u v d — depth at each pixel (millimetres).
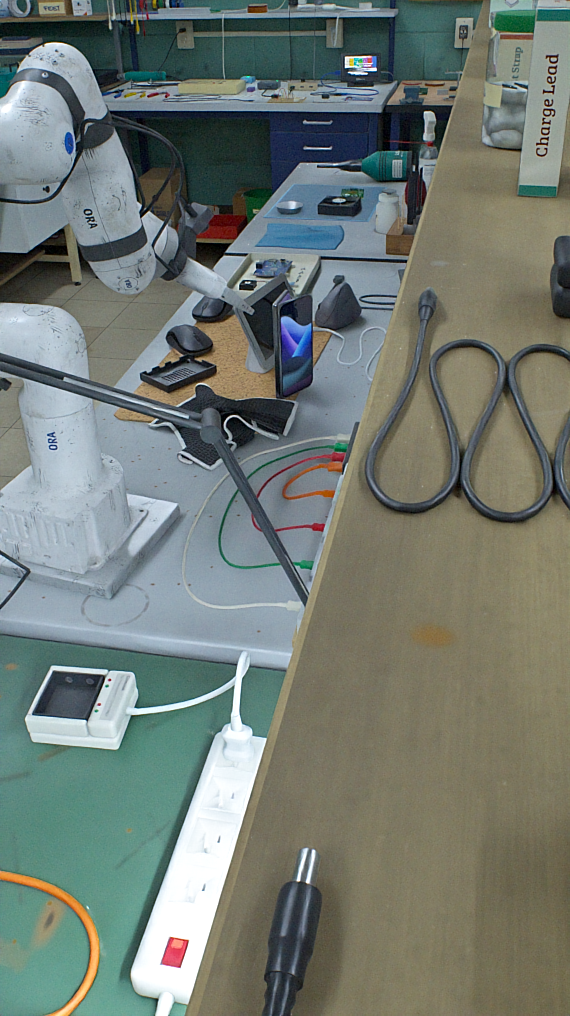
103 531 1020
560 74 636
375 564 303
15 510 996
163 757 812
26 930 673
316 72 4174
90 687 866
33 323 918
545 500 327
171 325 1674
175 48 4240
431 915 196
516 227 621
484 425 376
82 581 1003
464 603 285
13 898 696
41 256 4196
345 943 191
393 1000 181
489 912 196
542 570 298
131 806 767
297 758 234
